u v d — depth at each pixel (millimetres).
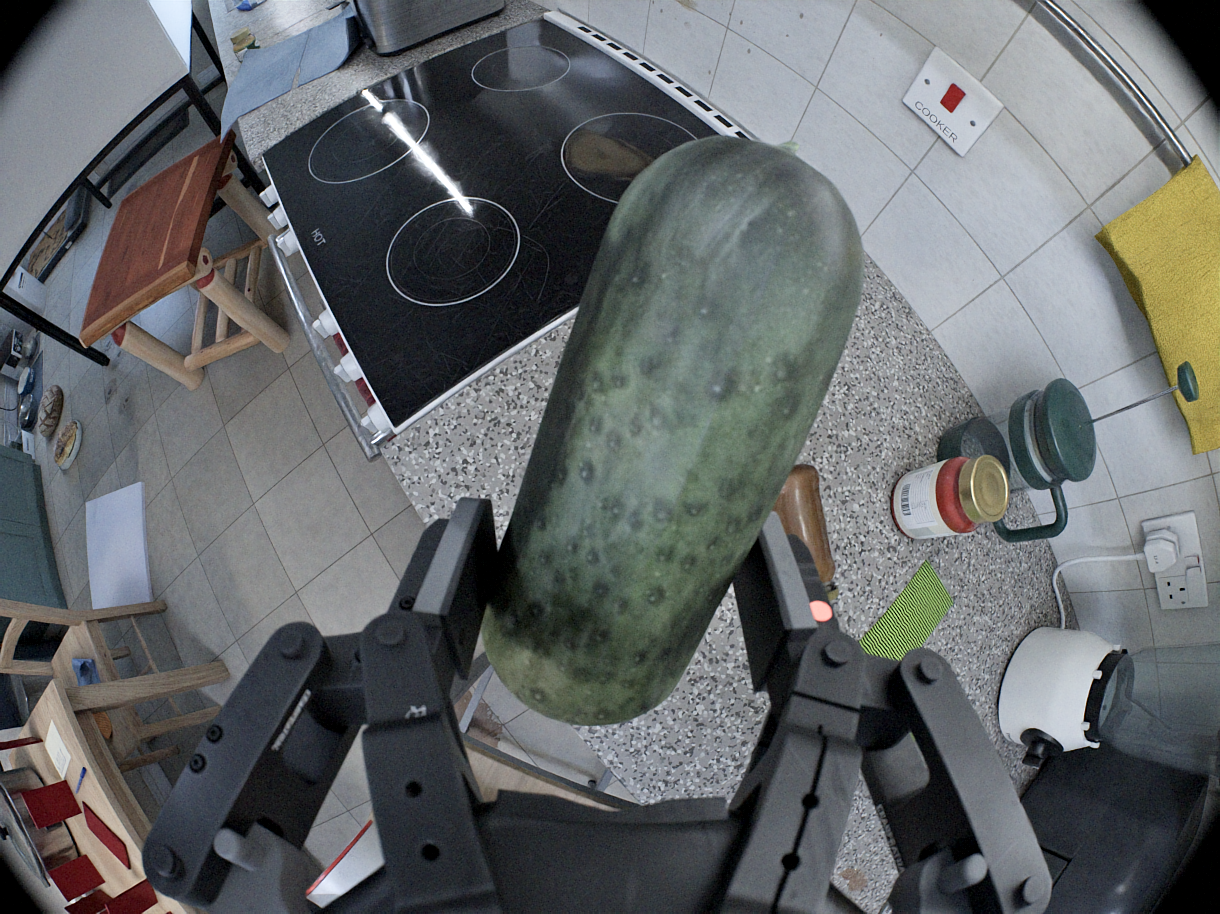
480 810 52
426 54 586
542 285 489
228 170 977
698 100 554
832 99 396
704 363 74
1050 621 435
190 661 1170
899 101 327
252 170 1304
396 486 1335
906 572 444
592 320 86
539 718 1223
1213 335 118
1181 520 221
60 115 422
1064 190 228
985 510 330
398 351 469
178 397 1357
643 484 81
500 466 449
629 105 559
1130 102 105
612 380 82
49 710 436
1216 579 172
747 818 51
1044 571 450
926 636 428
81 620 747
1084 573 404
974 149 292
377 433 590
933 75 264
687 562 87
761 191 64
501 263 493
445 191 514
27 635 883
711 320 72
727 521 85
